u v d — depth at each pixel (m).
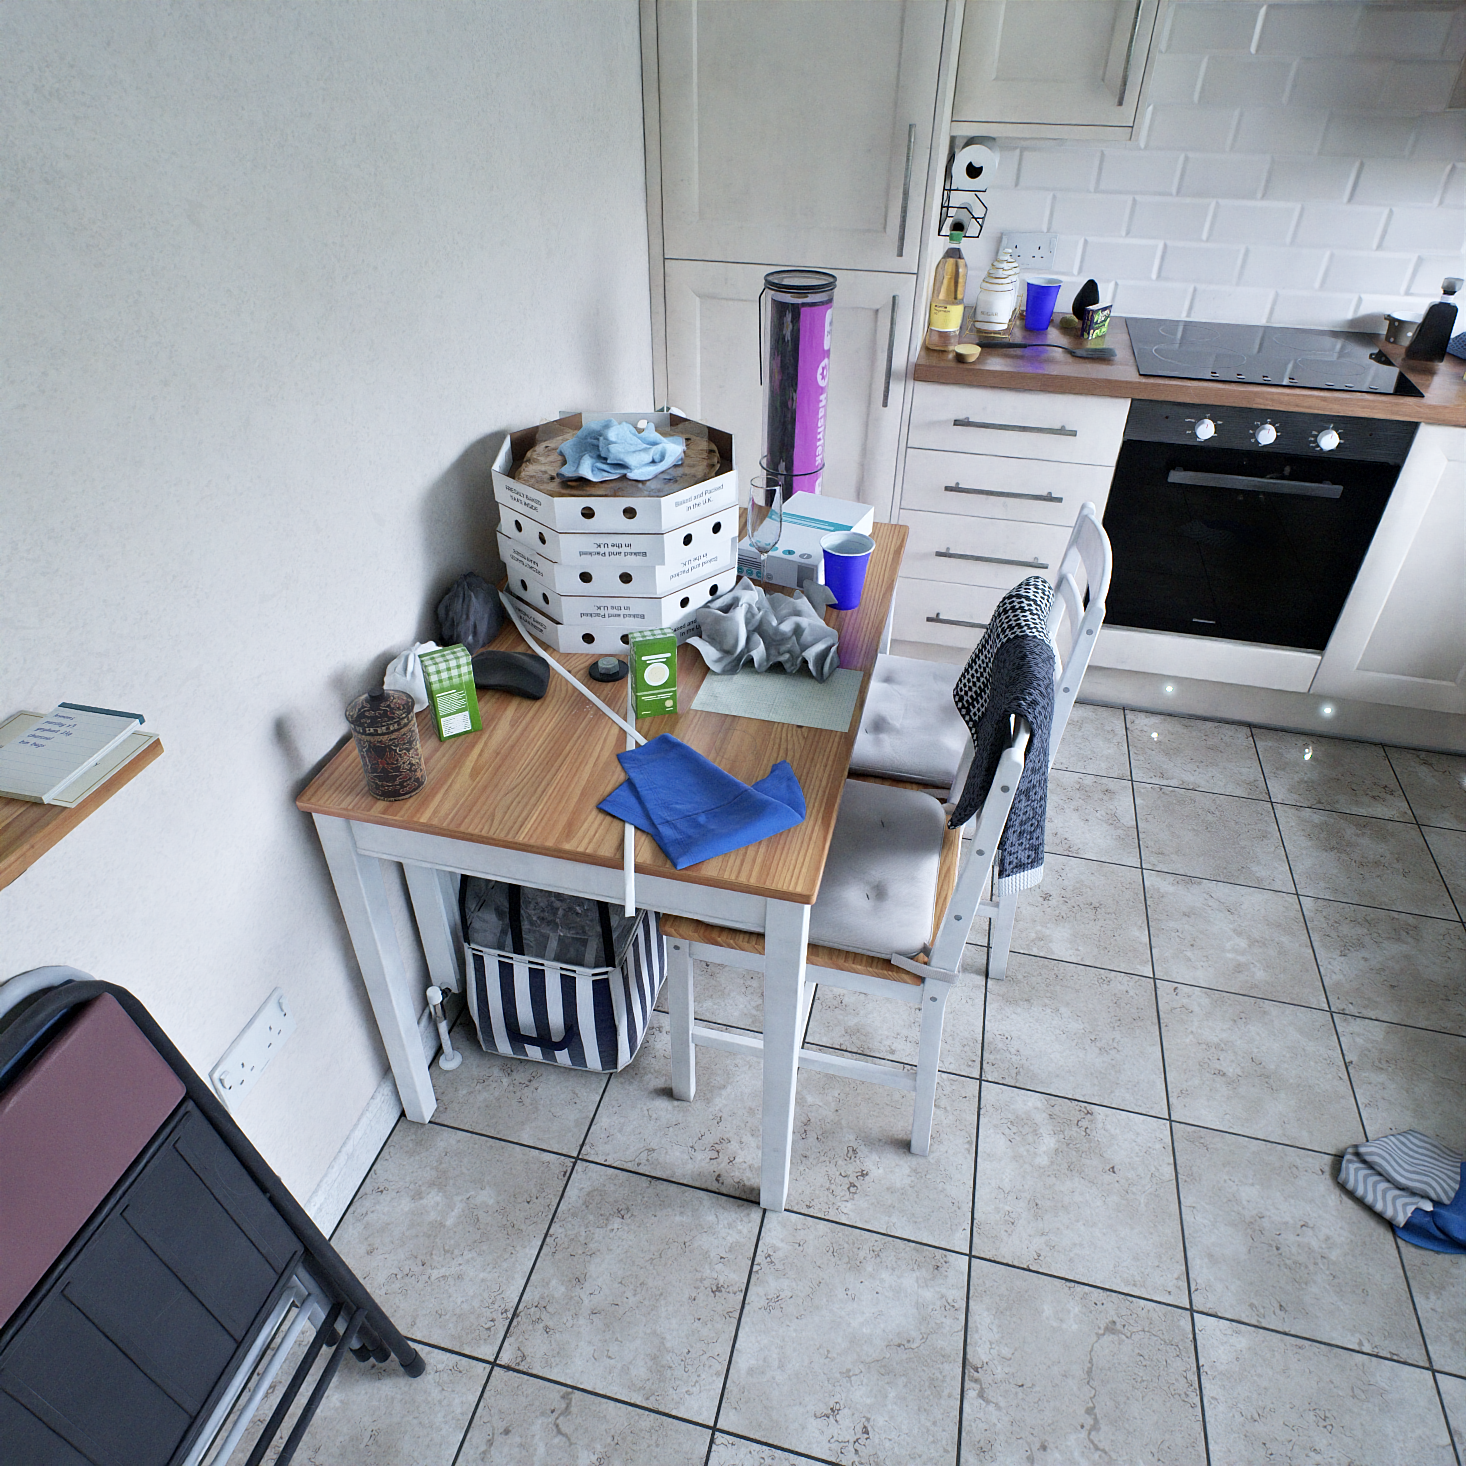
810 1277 1.557
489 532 1.809
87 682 1.004
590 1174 1.690
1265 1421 1.403
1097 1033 1.929
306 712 1.362
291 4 1.136
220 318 1.103
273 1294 1.194
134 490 1.025
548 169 1.819
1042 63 2.210
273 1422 1.239
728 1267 1.568
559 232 1.903
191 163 1.033
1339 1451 1.375
